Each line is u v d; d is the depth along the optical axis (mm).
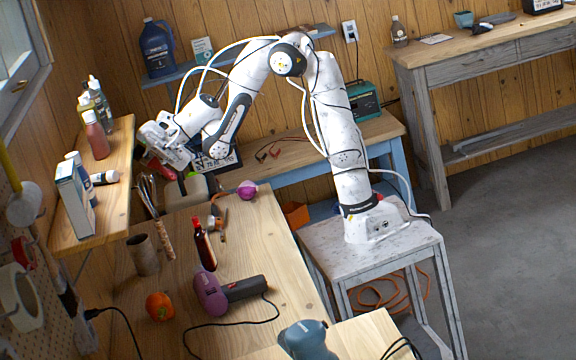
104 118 2306
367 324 1738
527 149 4737
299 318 1923
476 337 3101
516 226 3884
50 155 1949
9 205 1246
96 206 1793
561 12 4190
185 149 2519
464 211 4145
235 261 2273
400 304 3433
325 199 4386
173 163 2465
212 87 3973
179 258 2360
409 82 4048
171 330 1974
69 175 1576
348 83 4037
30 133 1792
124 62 3775
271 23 3976
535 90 4629
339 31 4114
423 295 3466
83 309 1634
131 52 3772
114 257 2443
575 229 3739
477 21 4350
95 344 1634
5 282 1088
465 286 3468
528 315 3169
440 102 4443
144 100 3869
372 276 2410
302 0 3994
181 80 3905
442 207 4183
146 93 3862
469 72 3996
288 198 4308
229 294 2008
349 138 2361
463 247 3794
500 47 4012
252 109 4083
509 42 4021
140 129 2458
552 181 4269
